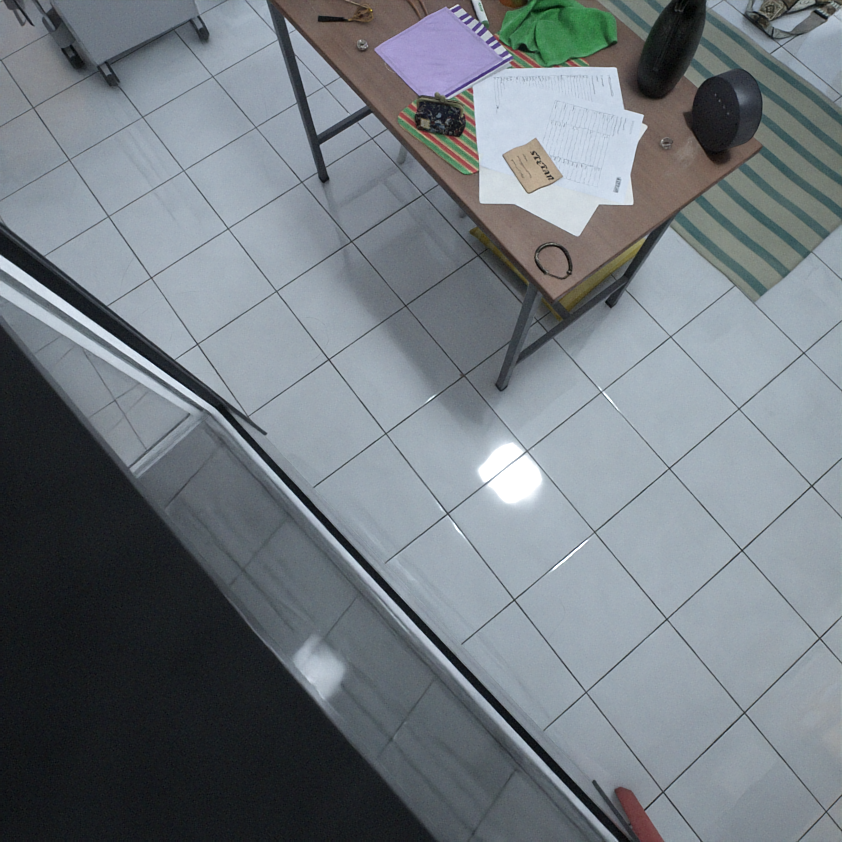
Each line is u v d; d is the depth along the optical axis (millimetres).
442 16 1146
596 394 1693
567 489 1615
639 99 1092
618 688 1470
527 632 1509
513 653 1494
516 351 1387
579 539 1576
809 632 1505
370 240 1841
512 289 1790
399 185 1900
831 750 1426
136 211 1876
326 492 1614
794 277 1801
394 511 1599
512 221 1015
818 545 1569
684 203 1026
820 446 1647
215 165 1926
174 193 1895
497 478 1624
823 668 1480
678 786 1406
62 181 1911
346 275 1806
